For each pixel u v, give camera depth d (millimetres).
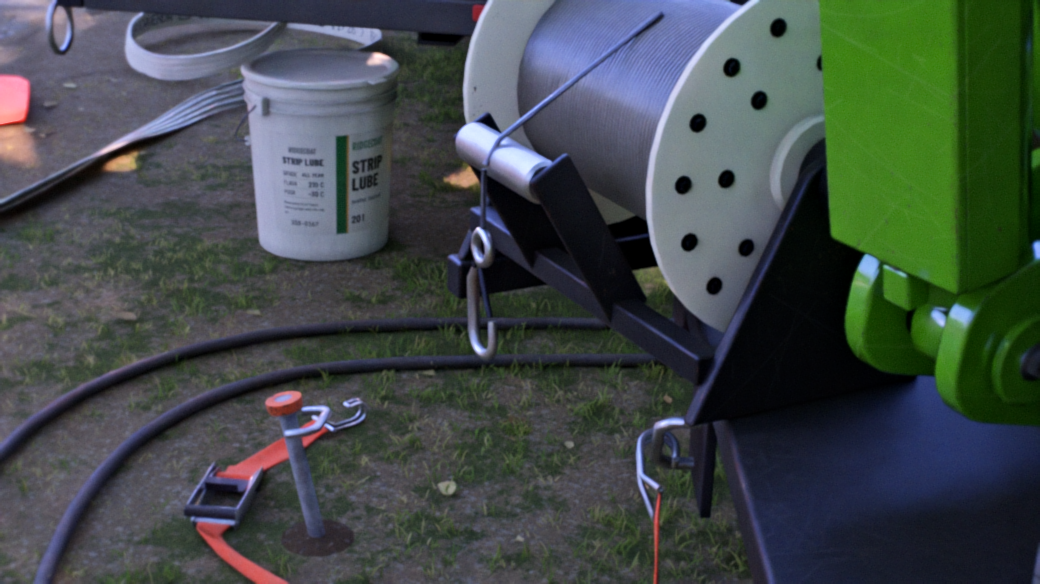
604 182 1367
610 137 1316
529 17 1438
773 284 1200
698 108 1168
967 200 947
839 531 1069
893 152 978
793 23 1183
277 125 2967
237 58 4384
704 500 1375
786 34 1184
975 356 1008
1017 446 1199
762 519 1082
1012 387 1023
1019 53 926
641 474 1385
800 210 1188
